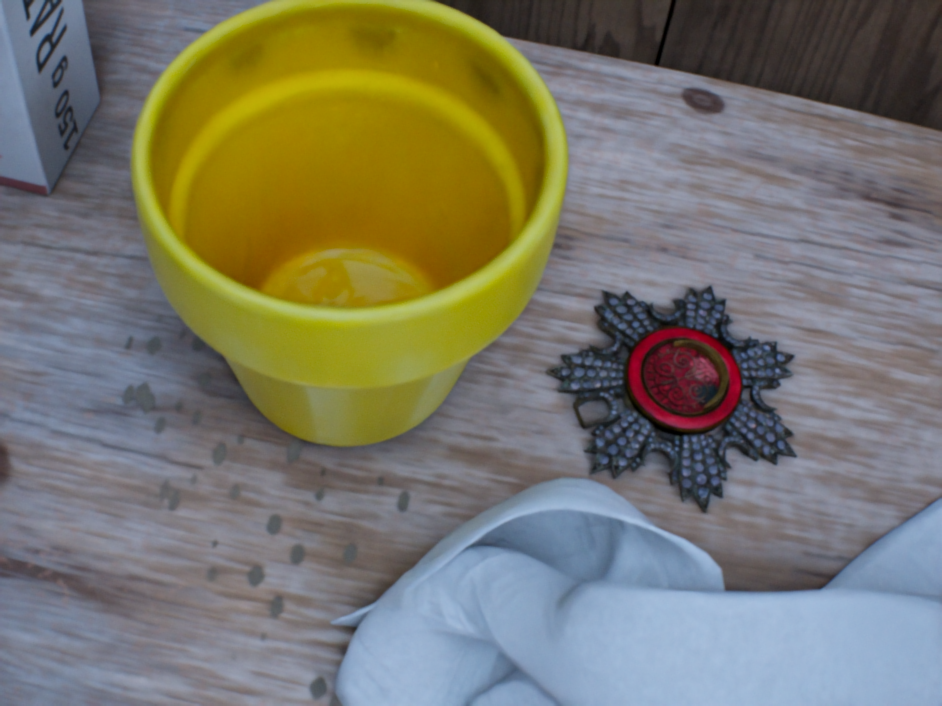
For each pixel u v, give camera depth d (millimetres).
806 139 458
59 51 392
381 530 372
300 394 340
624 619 292
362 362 305
